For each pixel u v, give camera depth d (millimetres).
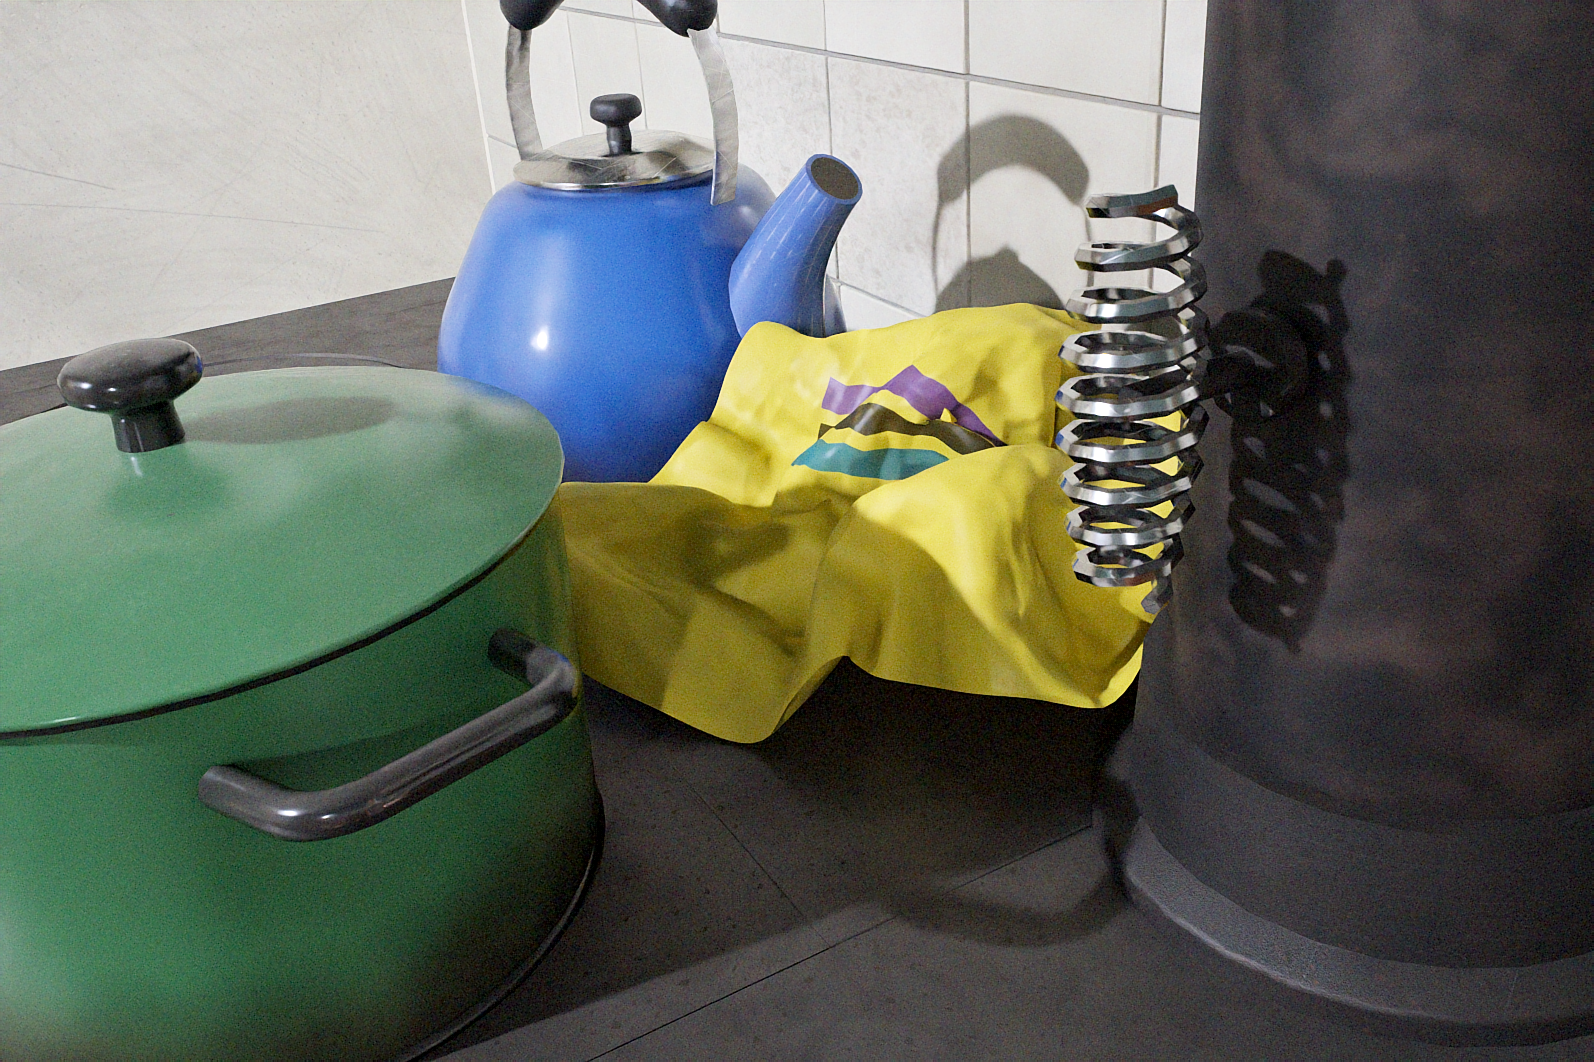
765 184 630
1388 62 249
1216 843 339
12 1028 303
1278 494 299
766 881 379
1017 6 712
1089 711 440
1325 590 298
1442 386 267
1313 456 288
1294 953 327
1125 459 264
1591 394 261
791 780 418
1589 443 265
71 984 293
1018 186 751
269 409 357
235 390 376
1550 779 302
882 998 338
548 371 578
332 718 286
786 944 357
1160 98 646
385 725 295
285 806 256
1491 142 245
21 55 1335
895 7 802
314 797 256
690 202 587
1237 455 307
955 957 349
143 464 325
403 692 296
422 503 318
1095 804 386
